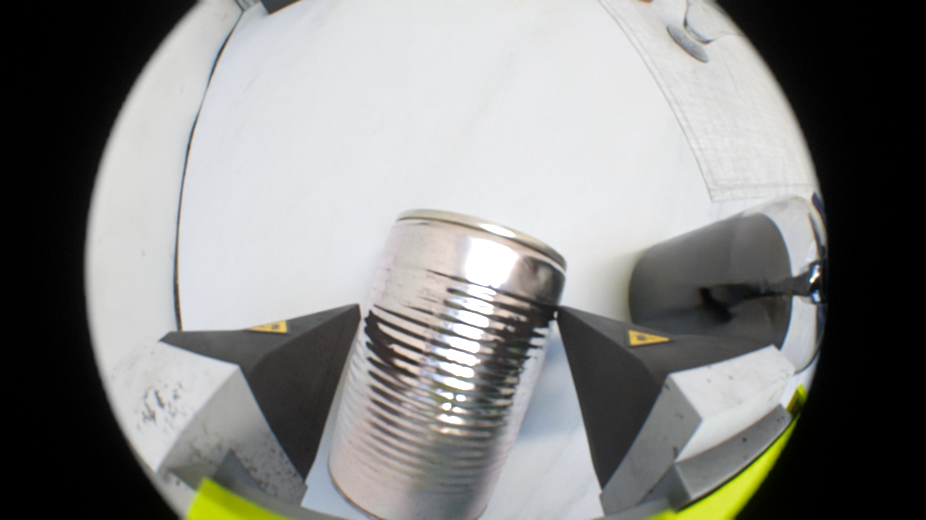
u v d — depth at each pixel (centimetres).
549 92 16.8
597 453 5.5
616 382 5.3
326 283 15.9
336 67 17.8
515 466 14.2
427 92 17.1
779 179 15.4
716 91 16.7
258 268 16.1
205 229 16.7
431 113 16.9
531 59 17.2
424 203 16.2
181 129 16.7
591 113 16.6
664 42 17.4
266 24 19.6
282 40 18.8
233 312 15.9
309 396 6.1
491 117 16.7
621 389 5.0
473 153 16.4
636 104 16.6
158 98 12.0
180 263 16.5
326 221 16.3
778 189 15.3
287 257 16.1
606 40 17.5
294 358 5.6
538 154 16.3
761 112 16.4
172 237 16.4
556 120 16.5
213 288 16.1
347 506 14.1
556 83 16.9
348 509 14.1
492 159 16.3
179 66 13.2
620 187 15.9
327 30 18.6
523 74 17.1
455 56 17.4
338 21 18.7
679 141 16.2
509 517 13.8
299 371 5.8
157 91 11.4
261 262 16.2
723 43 17.9
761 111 16.5
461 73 17.2
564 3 18.2
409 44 17.8
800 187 15.2
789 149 15.8
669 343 5.0
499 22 17.8
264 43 19.0
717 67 17.1
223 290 16.1
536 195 16.0
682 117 16.3
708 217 15.5
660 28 17.7
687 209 15.6
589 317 7.9
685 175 15.9
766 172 15.6
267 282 16.0
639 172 16.0
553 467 14.1
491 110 16.7
